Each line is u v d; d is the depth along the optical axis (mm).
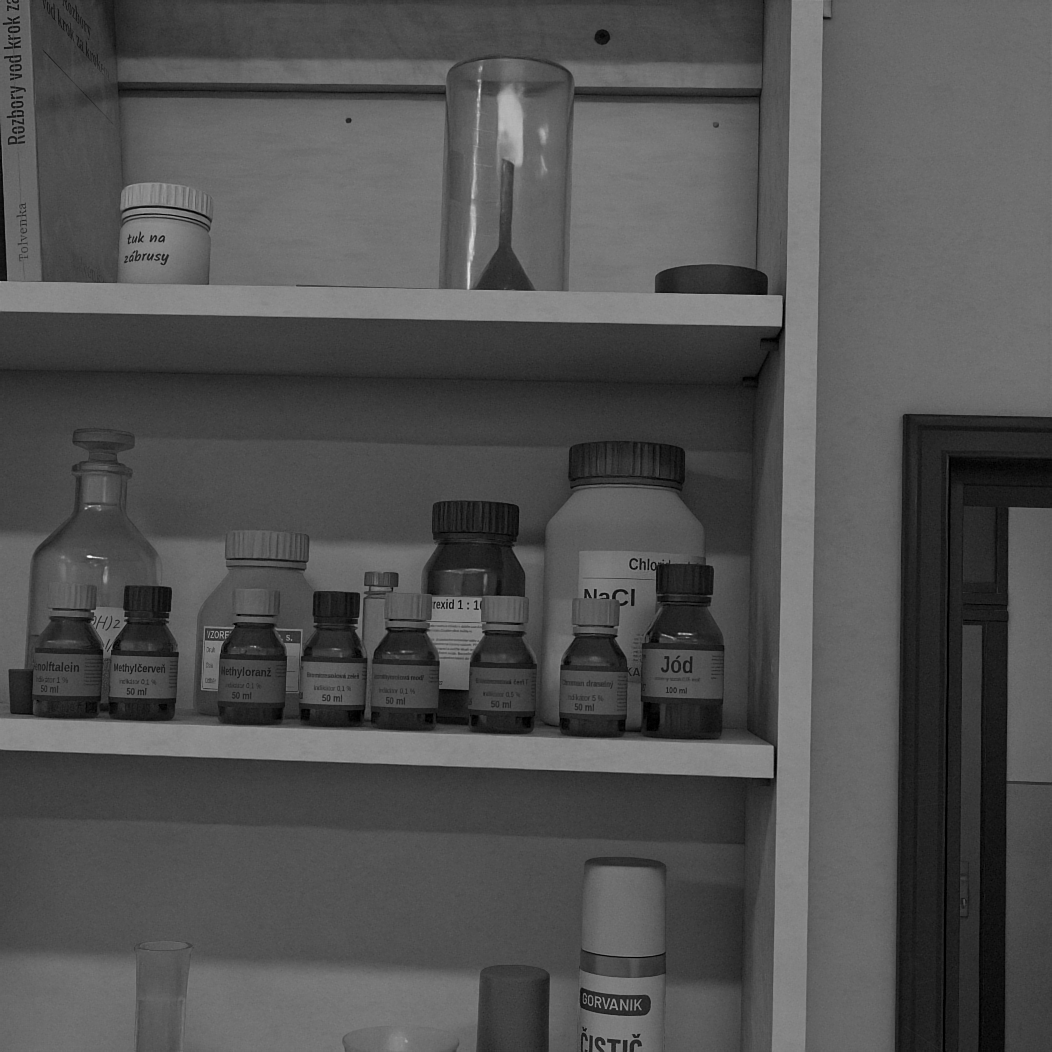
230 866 1071
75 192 988
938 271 1076
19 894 1078
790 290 880
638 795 1059
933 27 1091
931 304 1075
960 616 1071
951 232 1078
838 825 1050
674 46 1081
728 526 1070
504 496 1081
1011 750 5975
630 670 960
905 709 1042
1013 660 6002
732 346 940
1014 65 1085
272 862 1070
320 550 1085
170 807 1077
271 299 898
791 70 890
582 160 1094
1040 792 5956
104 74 1068
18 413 1106
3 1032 1071
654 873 940
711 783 1057
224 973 1065
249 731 878
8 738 886
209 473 1094
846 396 1073
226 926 1068
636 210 1088
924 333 1073
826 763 1054
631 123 1094
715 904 1050
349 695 903
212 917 1069
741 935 1048
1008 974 5908
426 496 1084
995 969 5902
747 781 1042
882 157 1085
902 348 1073
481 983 963
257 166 1107
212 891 1070
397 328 918
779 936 851
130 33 1104
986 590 6021
